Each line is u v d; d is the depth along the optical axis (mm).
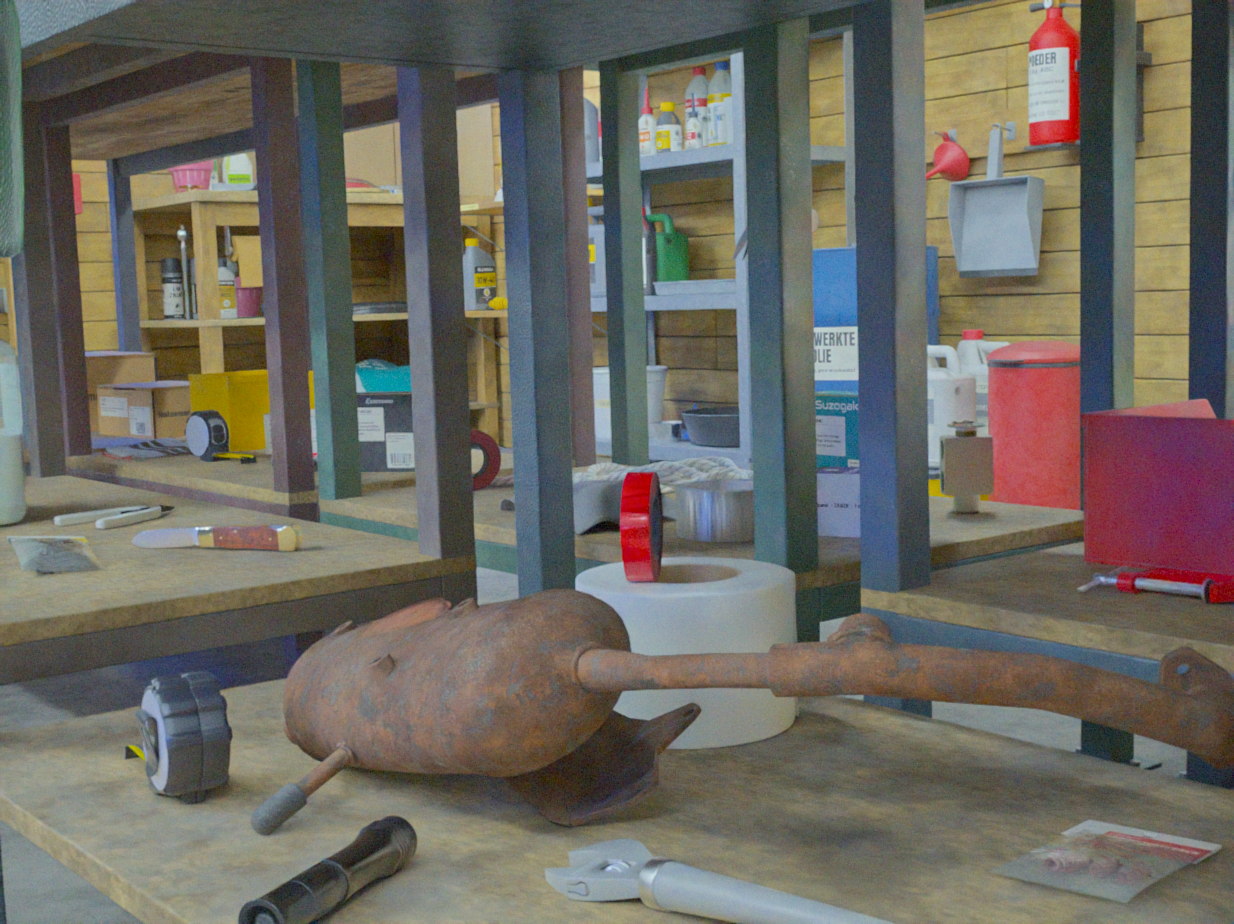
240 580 1384
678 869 776
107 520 1738
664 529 1602
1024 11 3636
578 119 2279
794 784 983
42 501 2018
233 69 2039
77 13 797
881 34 1196
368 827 845
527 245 1395
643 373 2226
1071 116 3449
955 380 3438
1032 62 3469
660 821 922
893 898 795
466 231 5499
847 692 724
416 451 1486
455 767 860
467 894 819
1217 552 1245
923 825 901
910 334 1224
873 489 1244
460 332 1468
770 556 1343
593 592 1087
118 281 3598
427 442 1469
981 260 3704
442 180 1446
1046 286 3656
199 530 1560
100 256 5156
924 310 1233
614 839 894
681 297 4039
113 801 995
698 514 1516
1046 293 3679
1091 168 1596
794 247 1311
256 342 5514
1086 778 977
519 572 1451
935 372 3458
